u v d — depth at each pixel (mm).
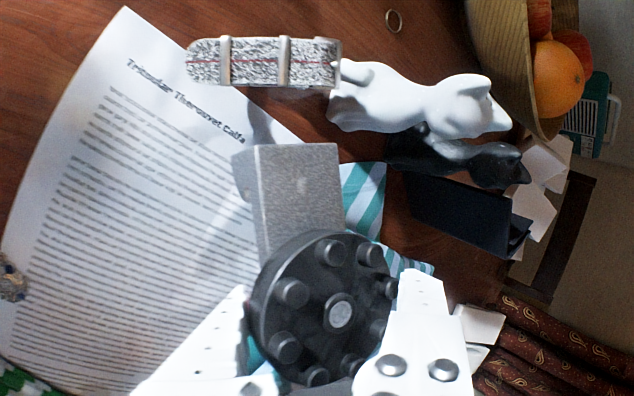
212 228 168
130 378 154
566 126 509
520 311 787
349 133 213
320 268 96
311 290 93
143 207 140
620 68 398
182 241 158
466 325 469
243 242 184
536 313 750
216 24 135
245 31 146
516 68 183
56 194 109
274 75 118
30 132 94
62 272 117
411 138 220
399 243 296
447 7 242
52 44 90
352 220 231
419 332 57
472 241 239
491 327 483
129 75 117
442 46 252
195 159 151
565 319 784
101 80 110
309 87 169
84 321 129
